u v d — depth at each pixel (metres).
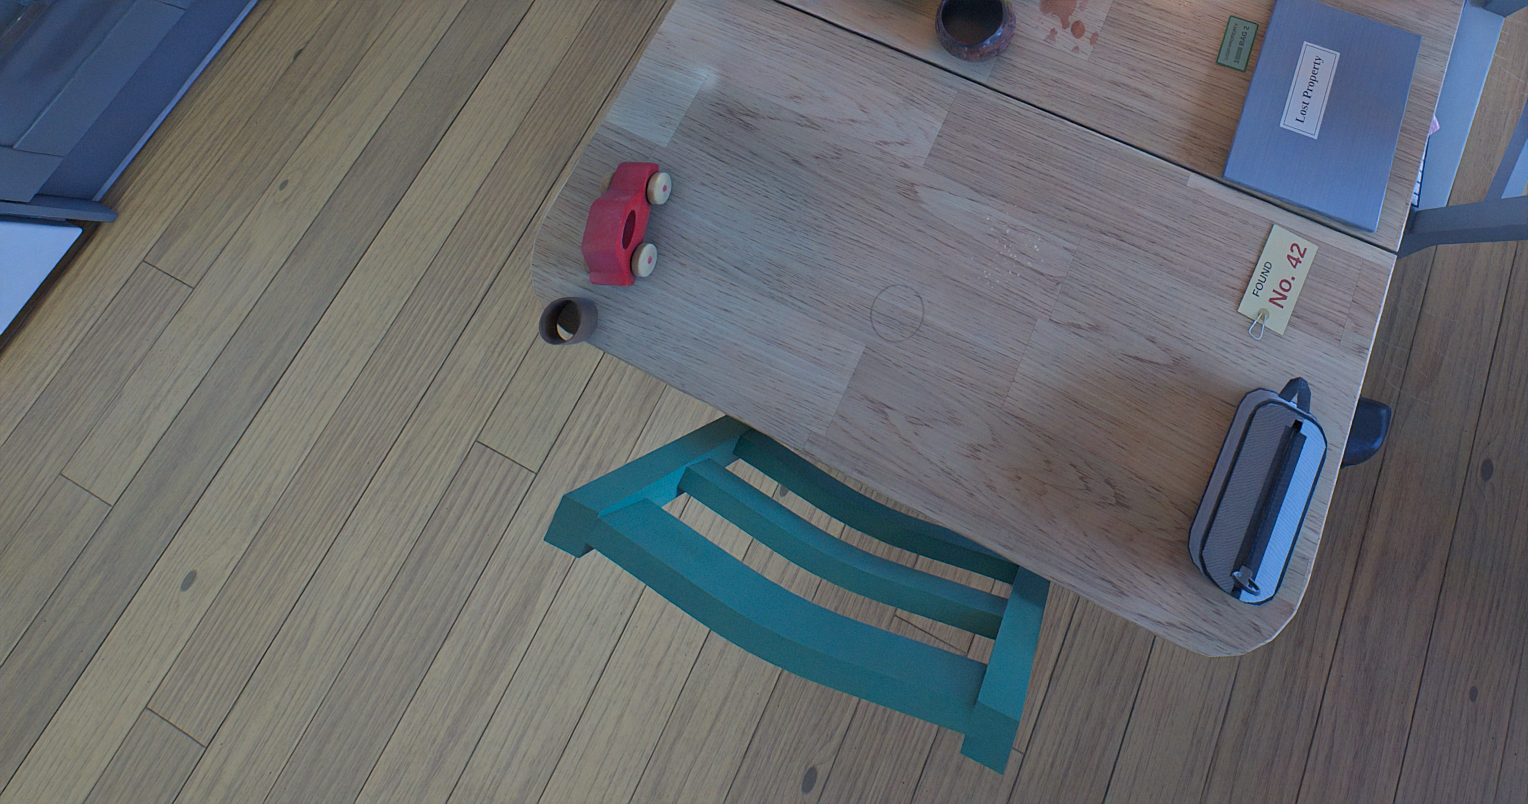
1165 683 1.332
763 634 0.622
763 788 1.303
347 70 1.760
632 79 0.939
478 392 1.525
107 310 1.602
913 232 0.868
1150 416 0.799
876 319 0.839
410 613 1.405
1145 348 0.820
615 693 1.355
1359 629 1.347
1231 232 0.854
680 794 1.305
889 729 1.324
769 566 1.410
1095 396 0.807
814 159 0.899
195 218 1.660
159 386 1.549
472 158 1.682
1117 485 0.780
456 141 1.696
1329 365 0.807
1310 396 0.764
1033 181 0.881
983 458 0.792
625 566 0.641
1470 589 1.361
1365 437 1.310
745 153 0.904
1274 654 1.339
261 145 1.709
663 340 0.841
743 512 0.767
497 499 1.461
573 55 1.753
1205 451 0.786
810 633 0.639
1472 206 0.996
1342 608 1.358
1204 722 1.312
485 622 1.397
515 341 1.554
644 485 0.716
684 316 0.848
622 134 0.917
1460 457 1.428
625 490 0.698
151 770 1.342
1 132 1.459
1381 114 0.873
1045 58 0.928
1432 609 1.353
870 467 0.793
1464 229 0.991
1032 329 0.830
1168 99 0.906
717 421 0.897
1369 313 0.822
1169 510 0.771
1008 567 0.838
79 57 1.525
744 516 0.766
